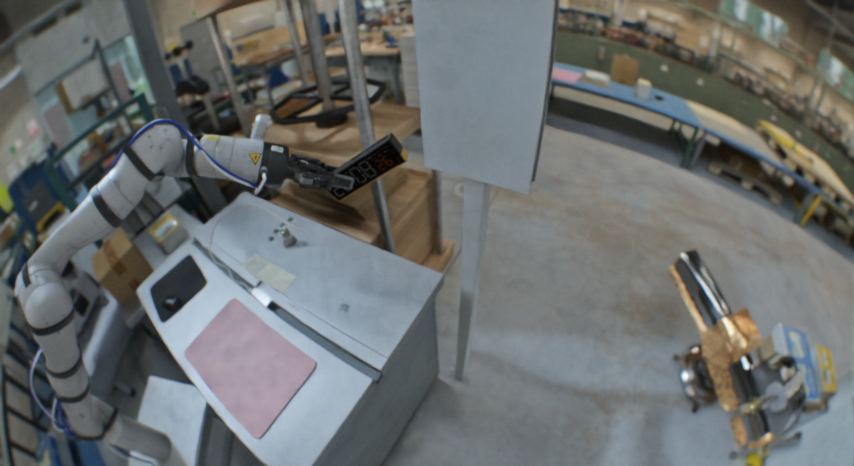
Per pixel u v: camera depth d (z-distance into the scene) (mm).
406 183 1389
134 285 862
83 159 1847
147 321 877
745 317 867
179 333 644
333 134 1064
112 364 1029
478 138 460
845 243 1444
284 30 4048
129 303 829
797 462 362
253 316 683
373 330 656
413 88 2668
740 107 2802
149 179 310
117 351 1091
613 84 2827
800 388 484
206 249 907
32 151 2145
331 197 1232
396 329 655
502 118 416
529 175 458
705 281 1103
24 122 1798
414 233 1448
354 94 731
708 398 980
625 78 2785
